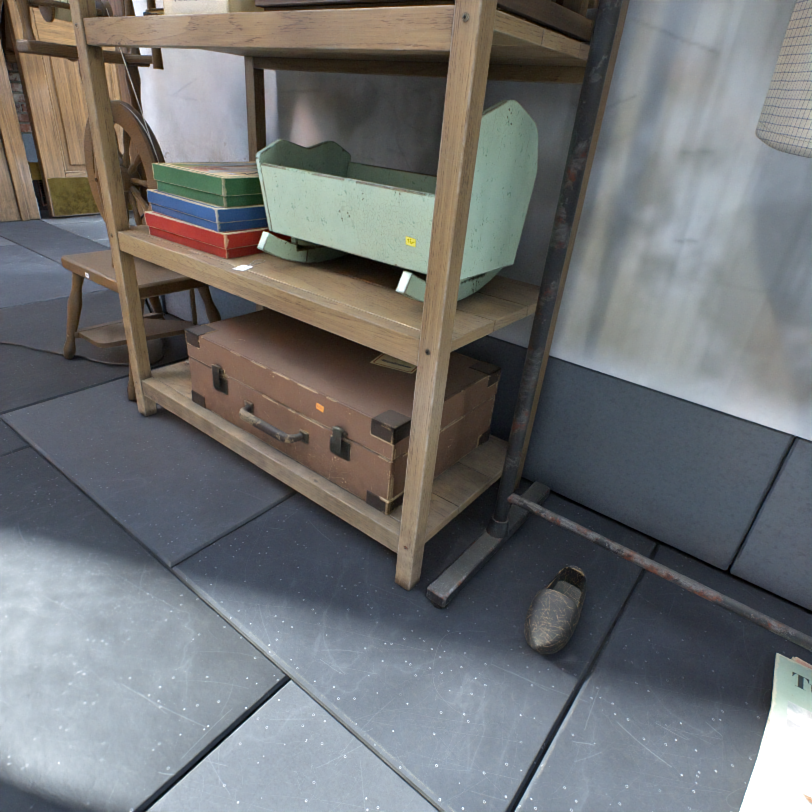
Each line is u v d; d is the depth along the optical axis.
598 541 0.870
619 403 1.025
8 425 1.259
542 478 1.189
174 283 1.357
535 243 1.023
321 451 0.976
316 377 0.980
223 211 0.963
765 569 0.962
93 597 0.847
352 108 1.175
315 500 0.994
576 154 0.695
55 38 2.834
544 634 0.791
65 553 0.921
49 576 0.876
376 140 1.164
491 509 1.117
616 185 0.904
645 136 0.855
